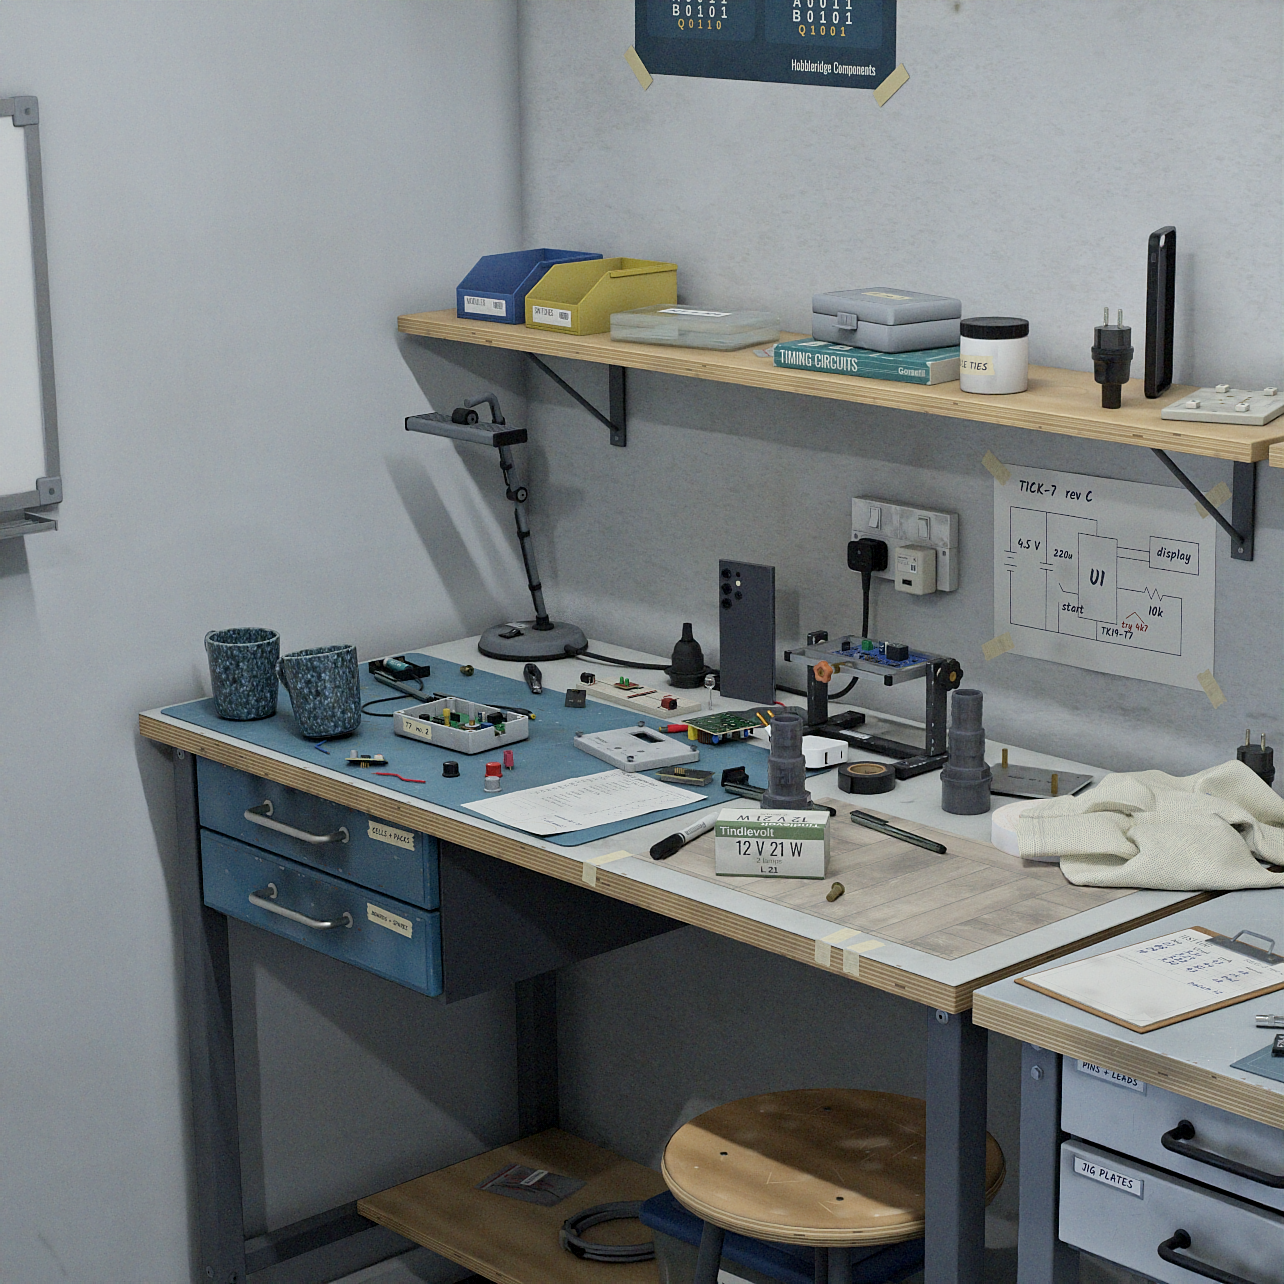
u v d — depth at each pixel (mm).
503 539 3841
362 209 3599
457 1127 3962
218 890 3468
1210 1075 2383
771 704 3462
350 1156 3843
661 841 2927
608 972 3910
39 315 3302
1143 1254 2514
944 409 3005
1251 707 3063
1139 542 3129
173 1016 3612
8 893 3422
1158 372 3013
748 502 3558
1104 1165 2529
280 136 3499
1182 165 3006
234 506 3545
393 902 3217
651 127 3566
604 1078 3956
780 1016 3678
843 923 2731
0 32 3228
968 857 2910
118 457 3423
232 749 3344
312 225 3553
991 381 3003
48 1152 3521
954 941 2679
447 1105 3943
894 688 3434
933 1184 2682
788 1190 2788
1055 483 3201
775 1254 3287
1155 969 2592
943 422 3306
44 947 3468
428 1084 3914
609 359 3364
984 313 3234
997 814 2963
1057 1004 2527
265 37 3461
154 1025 3595
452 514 3776
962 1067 2635
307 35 3501
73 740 3447
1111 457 3140
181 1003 3617
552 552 3842
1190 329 3035
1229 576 3054
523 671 3611
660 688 3545
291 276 3544
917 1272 3272
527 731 3325
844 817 3041
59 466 3353
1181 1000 2519
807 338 3237
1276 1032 2458
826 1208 2747
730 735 3301
